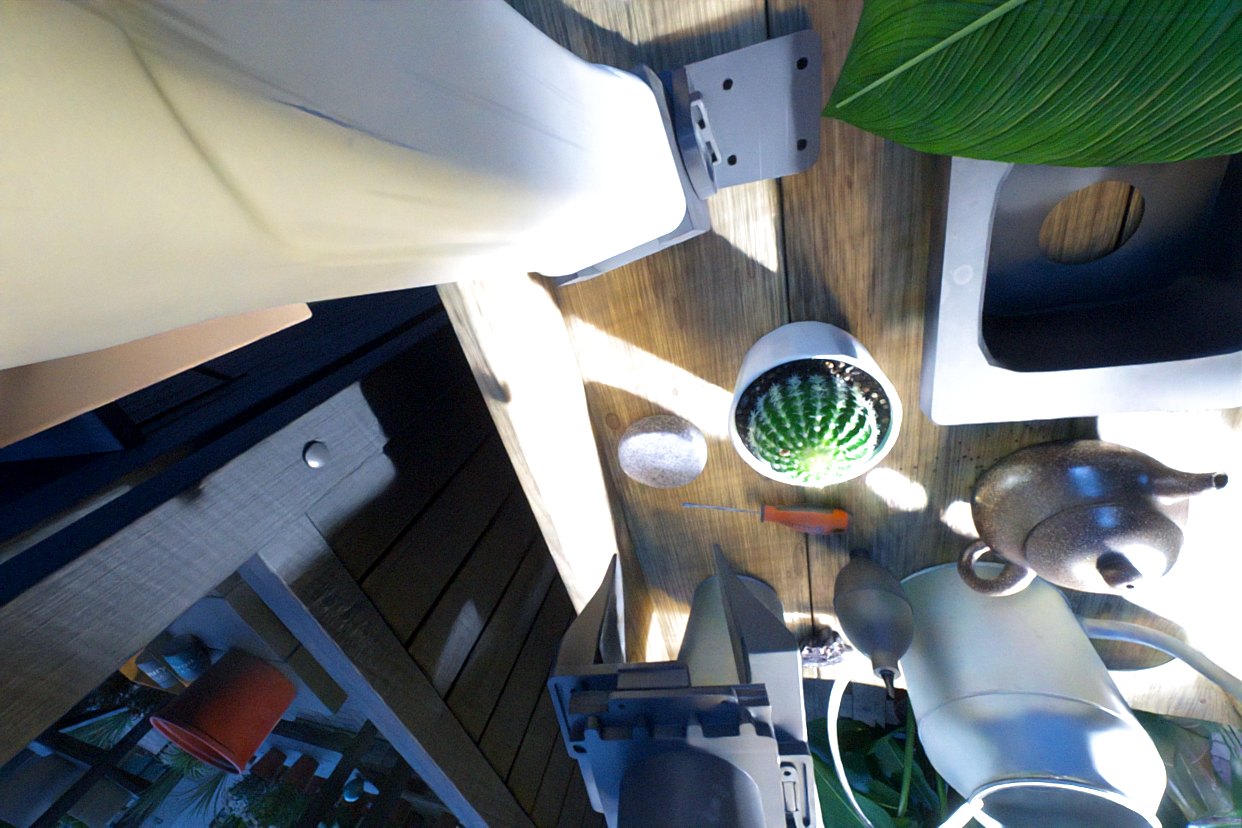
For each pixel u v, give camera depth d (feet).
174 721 1.682
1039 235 0.887
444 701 1.766
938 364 0.894
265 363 2.501
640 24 0.897
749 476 1.375
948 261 0.802
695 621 1.501
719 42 0.876
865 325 1.062
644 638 1.698
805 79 0.842
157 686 2.389
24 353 0.172
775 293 1.083
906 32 0.255
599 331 1.269
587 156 0.393
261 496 1.134
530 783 2.234
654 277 1.147
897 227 0.947
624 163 0.466
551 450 1.152
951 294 0.826
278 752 7.194
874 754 3.595
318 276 0.214
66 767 7.875
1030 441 1.089
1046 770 0.941
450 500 1.875
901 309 1.023
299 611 1.256
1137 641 1.129
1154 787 0.926
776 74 0.850
